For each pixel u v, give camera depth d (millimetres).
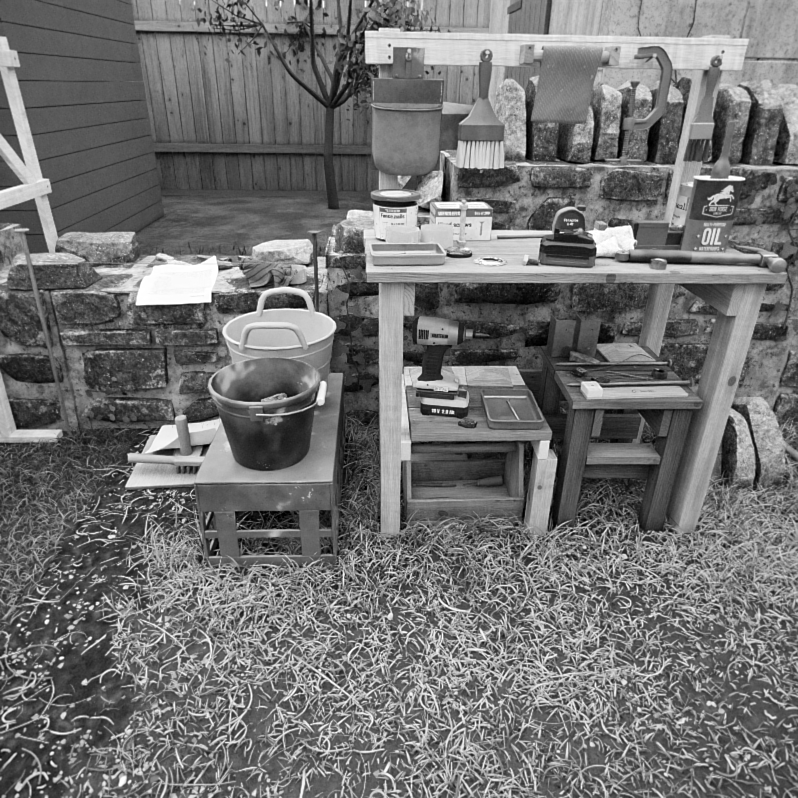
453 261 1288
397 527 1518
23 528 1544
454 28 5518
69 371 1908
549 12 2559
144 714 1096
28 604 1300
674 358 1946
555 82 1362
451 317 1872
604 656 1198
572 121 1399
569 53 1333
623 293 1848
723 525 1563
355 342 1897
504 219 1762
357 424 1917
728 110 1752
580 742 1060
